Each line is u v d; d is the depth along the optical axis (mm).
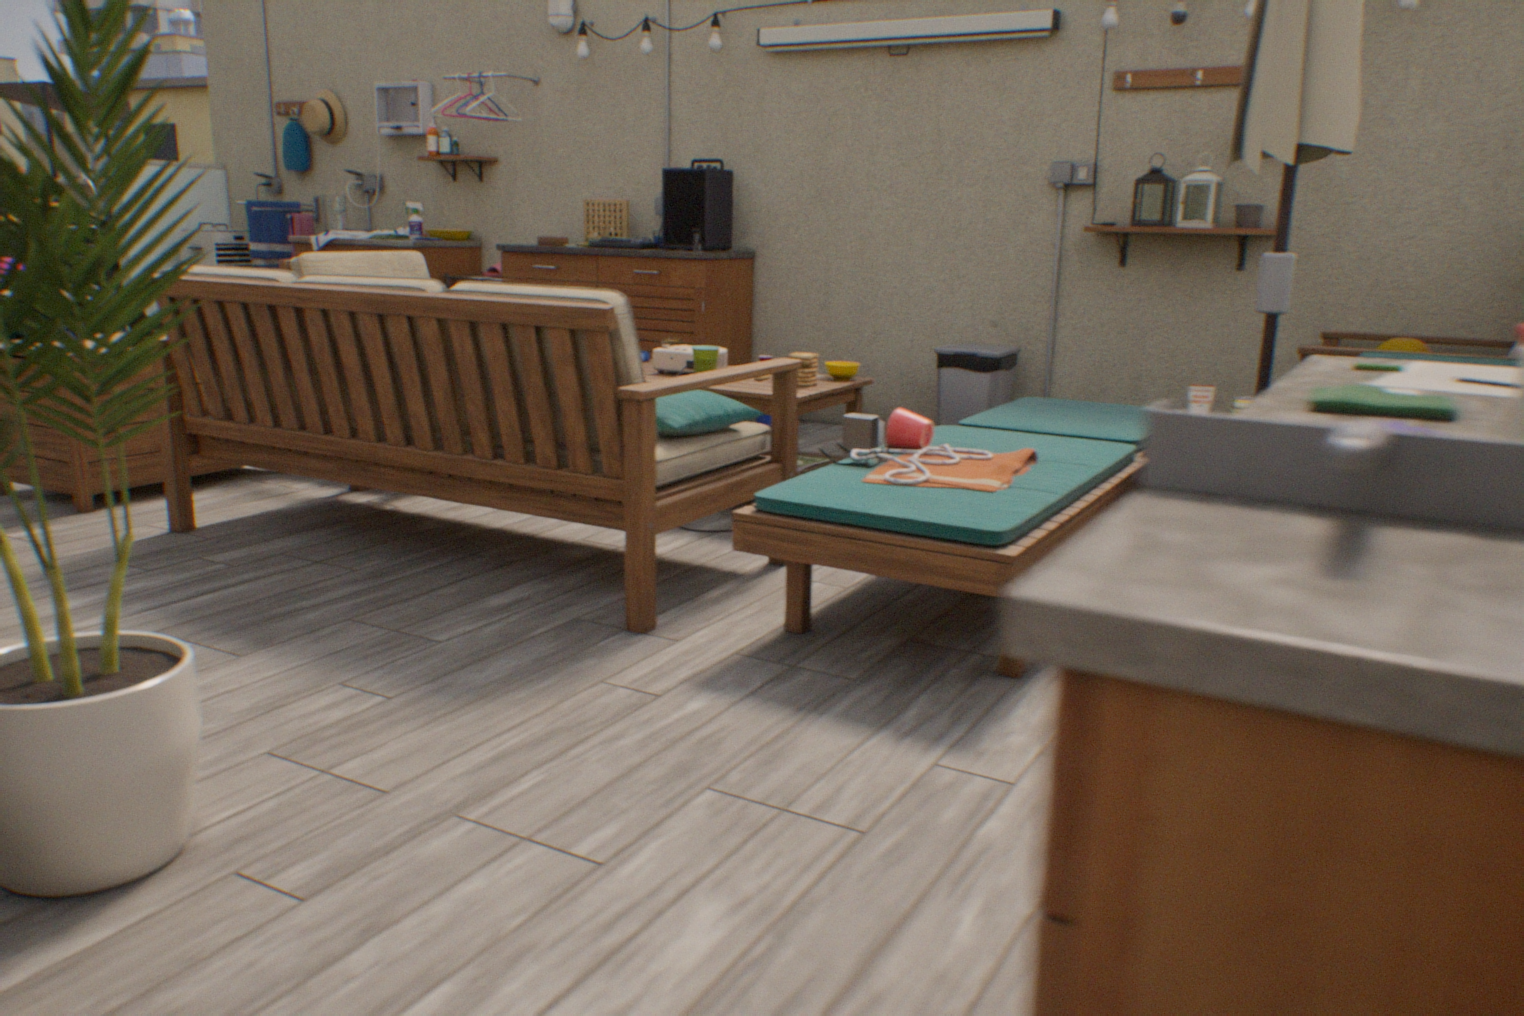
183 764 1797
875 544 2514
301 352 3238
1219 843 523
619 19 6012
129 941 1637
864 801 2065
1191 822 527
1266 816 511
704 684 2566
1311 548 621
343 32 6914
